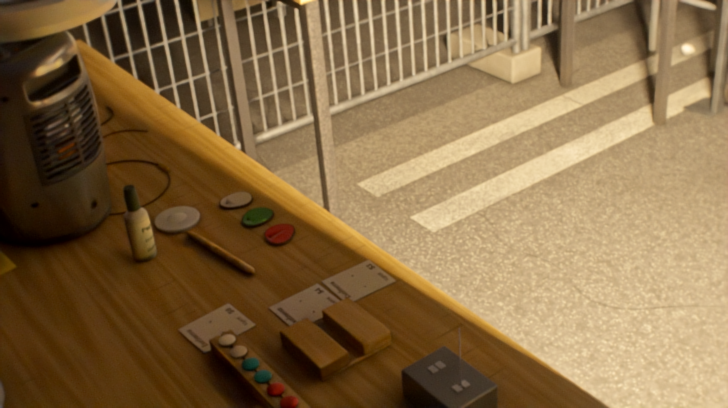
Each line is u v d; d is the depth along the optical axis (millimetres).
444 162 2770
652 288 2177
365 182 2706
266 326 912
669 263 2255
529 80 3219
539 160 2735
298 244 1031
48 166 1015
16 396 851
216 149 1242
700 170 2617
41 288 997
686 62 3253
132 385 852
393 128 2987
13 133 978
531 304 2164
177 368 868
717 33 3049
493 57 3226
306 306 932
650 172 2629
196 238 1044
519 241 2388
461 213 2522
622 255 2299
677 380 1908
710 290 2152
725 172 2597
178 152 1244
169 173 1196
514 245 2375
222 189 1149
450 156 2798
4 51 985
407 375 792
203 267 1007
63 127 1029
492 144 2842
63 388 856
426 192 2632
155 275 1002
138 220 998
